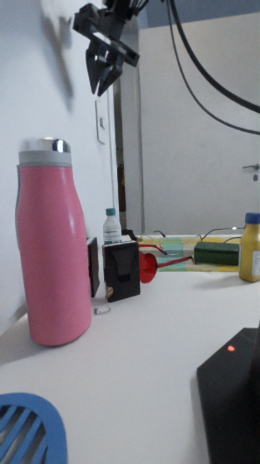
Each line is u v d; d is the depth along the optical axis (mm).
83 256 245
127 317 284
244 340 221
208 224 1739
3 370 206
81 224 241
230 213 1702
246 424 144
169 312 292
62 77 462
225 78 1570
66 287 228
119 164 8819
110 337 246
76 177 522
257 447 131
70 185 234
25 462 135
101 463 133
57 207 217
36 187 214
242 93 1568
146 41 1610
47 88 404
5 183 297
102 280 403
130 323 271
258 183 1641
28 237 214
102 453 138
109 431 151
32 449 142
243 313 284
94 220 640
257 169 1622
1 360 218
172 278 401
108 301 320
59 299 225
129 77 1699
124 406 168
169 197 1753
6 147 300
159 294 342
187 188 1722
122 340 241
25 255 220
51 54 419
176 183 1729
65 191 226
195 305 307
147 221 1808
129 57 499
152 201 1778
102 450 140
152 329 258
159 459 134
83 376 196
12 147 311
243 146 1618
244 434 138
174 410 163
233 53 1540
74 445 143
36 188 214
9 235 303
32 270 219
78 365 208
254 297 324
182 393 177
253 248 362
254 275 368
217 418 148
